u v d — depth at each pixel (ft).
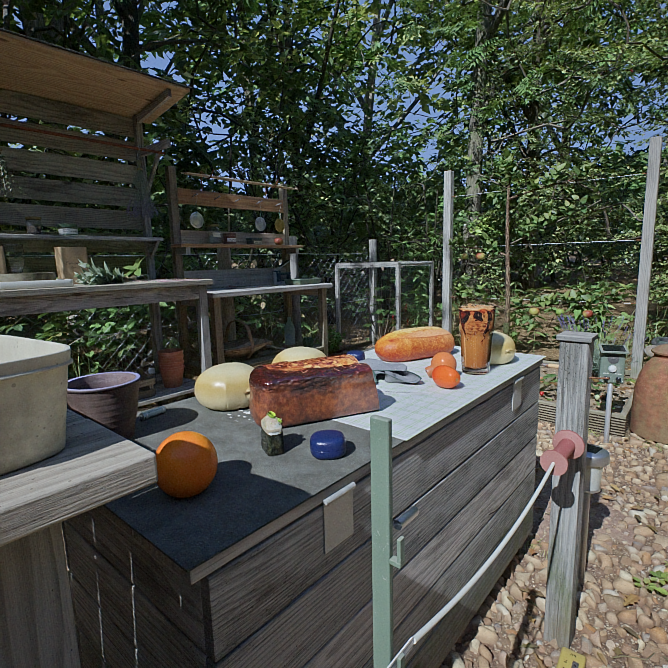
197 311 7.451
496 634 3.446
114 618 2.115
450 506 2.876
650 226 8.889
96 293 6.125
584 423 3.056
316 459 2.130
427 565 2.698
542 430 7.386
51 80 6.551
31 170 6.901
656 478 5.780
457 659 3.218
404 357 4.038
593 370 9.134
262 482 1.920
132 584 1.923
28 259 6.970
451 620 3.054
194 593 1.541
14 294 5.352
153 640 1.839
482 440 3.205
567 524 3.195
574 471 3.114
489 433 3.300
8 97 6.606
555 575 3.303
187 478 1.724
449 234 11.682
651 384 6.852
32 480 0.875
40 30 14.540
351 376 2.613
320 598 1.922
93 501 0.894
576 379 3.023
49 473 0.903
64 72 6.405
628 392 8.548
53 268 7.242
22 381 0.889
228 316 10.148
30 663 0.945
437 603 2.858
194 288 7.269
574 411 3.059
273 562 1.685
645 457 6.477
